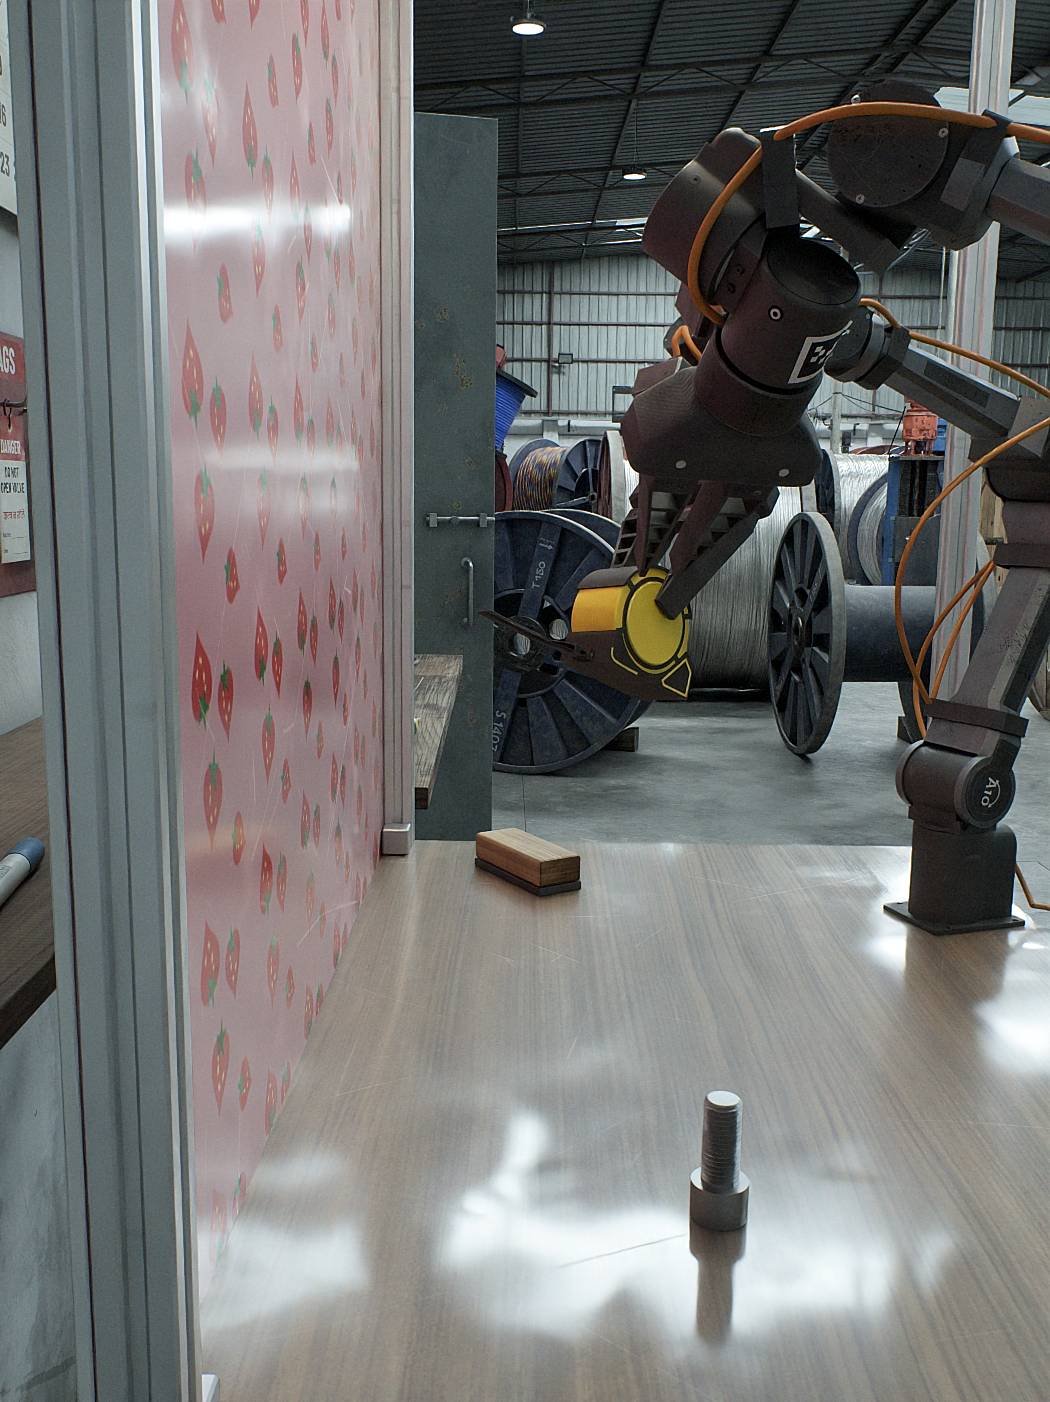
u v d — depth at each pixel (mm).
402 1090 817
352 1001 957
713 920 1148
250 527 685
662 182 19156
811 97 16823
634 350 27725
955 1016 943
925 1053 879
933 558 6291
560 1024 920
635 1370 559
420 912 1161
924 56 15241
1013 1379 556
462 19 13086
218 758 620
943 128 593
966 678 1148
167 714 427
